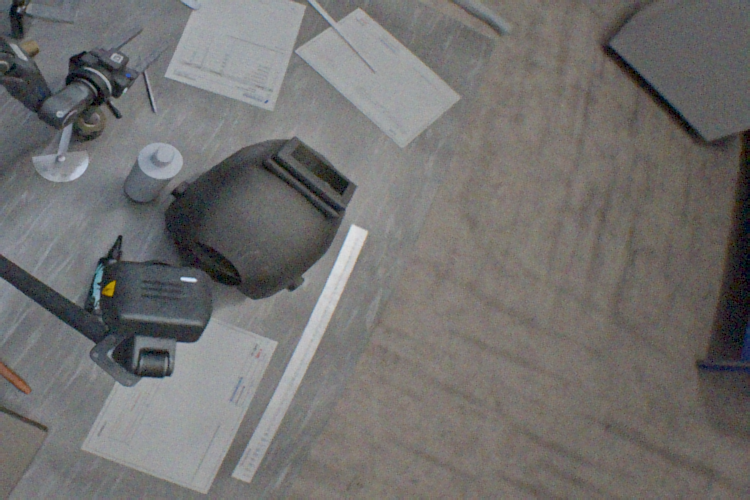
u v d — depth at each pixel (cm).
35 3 104.0
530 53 225.2
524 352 183.6
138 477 80.3
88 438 81.5
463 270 191.3
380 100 103.9
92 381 84.2
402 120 103.0
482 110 213.1
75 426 81.9
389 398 175.2
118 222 92.3
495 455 171.5
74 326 59.2
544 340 185.6
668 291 196.2
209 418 83.8
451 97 105.8
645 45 211.6
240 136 99.0
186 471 81.0
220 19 106.3
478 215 198.5
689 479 172.7
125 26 104.0
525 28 229.4
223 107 100.5
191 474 80.9
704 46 191.4
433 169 100.5
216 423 83.6
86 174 94.4
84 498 78.7
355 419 172.3
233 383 85.7
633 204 206.9
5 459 76.0
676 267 199.9
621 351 186.7
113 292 43.2
